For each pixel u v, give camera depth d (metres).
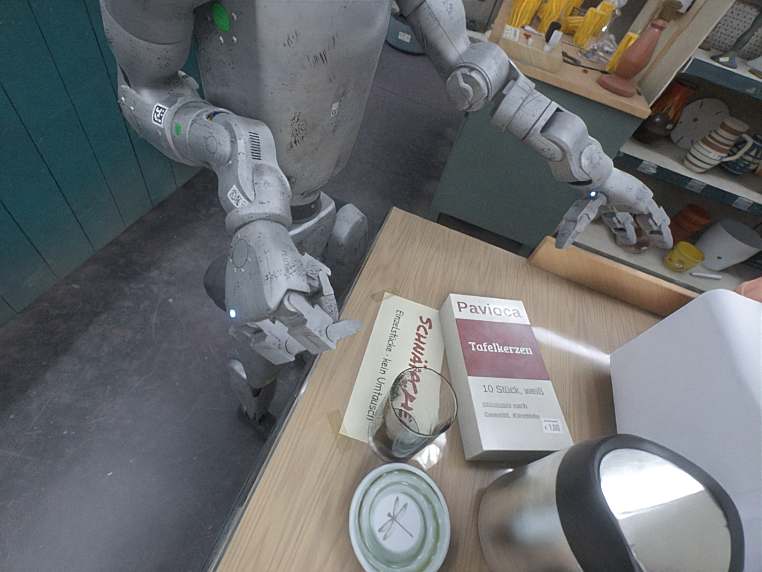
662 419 0.381
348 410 0.402
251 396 0.817
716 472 0.309
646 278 0.583
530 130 0.473
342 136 0.459
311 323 0.293
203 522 0.902
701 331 0.378
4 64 0.840
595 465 0.248
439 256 0.595
